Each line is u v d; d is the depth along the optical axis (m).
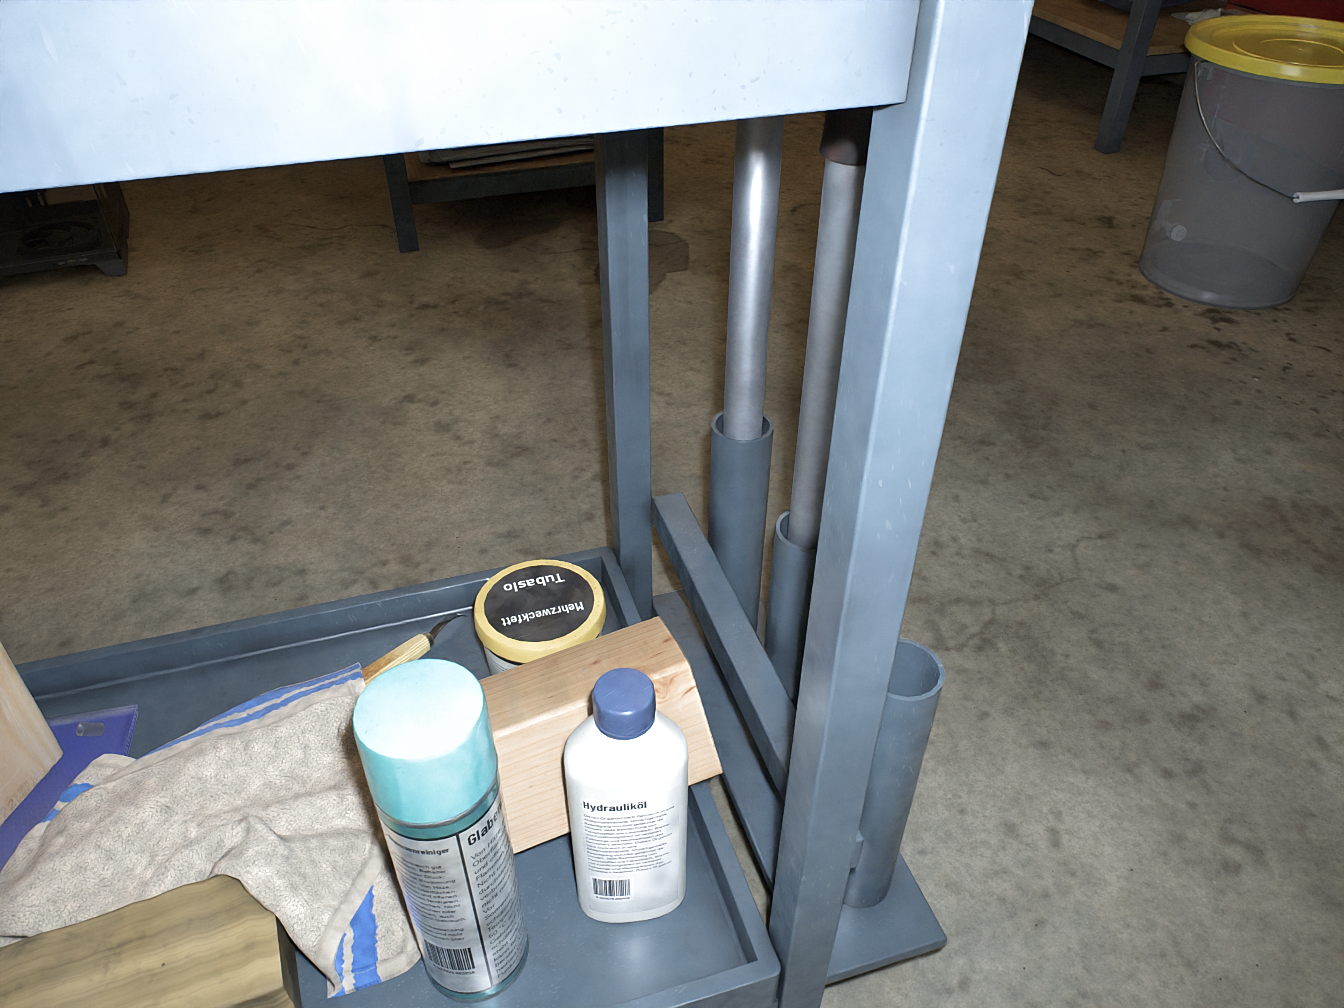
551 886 0.667
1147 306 1.639
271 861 0.606
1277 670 1.017
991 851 0.855
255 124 0.236
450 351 1.518
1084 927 0.802
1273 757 0.933
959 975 0.771
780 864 0.559
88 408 1.392
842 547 0.389
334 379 1.454
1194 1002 0.756
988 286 1.695
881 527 0.377
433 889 0.526
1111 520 1.205
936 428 0.354
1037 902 0.819
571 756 0.556
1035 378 1.461
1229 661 1.027
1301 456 1.310
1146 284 1.702
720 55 0.260
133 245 1.814
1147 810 0.887
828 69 0.271
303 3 0.224
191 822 0.677
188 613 1.077
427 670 0.498
